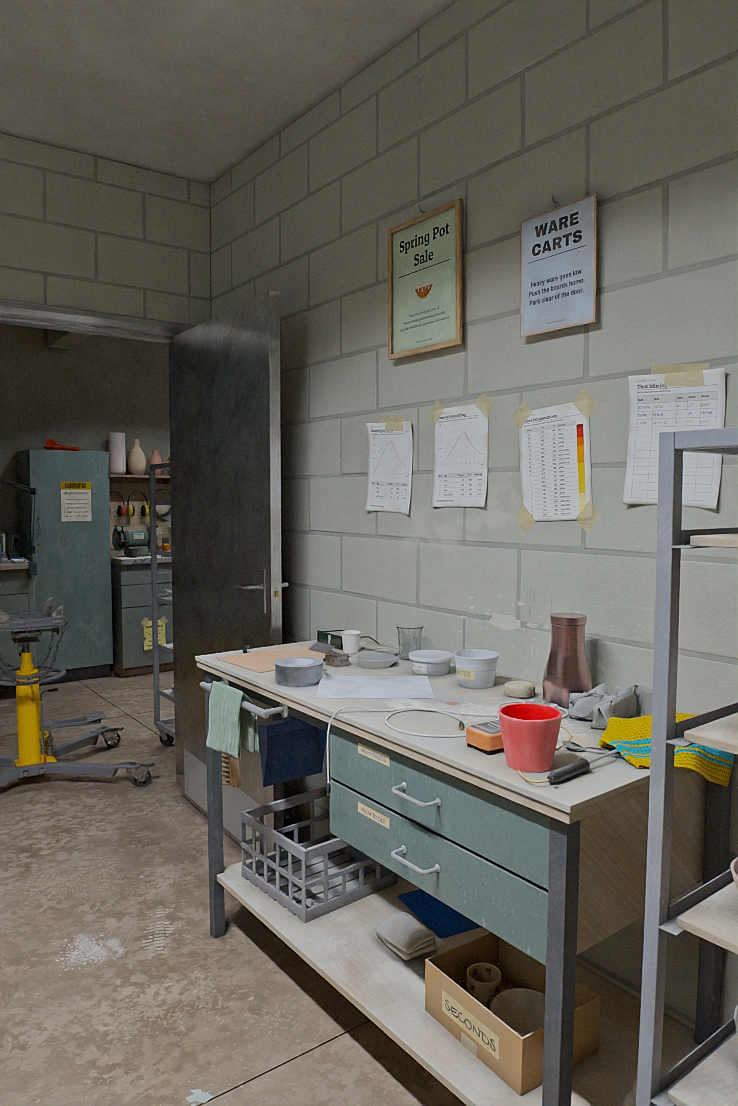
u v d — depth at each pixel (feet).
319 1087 5.464
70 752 12.814
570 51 5.733
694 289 5.027
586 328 5.743
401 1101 5.331
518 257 6.250
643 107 5.260
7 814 10.254
